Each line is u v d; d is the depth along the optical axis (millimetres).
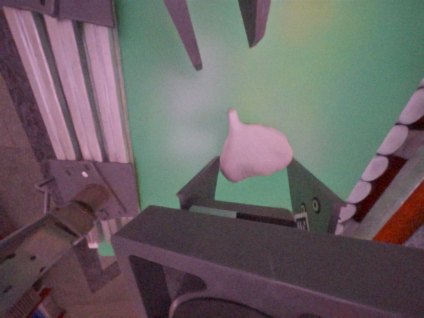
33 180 1049
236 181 118
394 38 334
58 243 200
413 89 395
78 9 215
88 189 311
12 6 205
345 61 340
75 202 272
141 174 392
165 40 279
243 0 76
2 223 1110
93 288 1677
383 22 317
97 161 320
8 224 1148
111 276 1629
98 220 406
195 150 384
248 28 81
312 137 416
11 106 847
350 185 524
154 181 407
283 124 387
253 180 453
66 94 262
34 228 180
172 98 324
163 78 305
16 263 162
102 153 323
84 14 218
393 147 567
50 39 245
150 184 409
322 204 59
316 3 287
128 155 339
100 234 419
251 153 95
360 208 808
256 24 73
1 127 884
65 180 323
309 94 362
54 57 256
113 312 1957
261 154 94
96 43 240
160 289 64
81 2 212
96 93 291
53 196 1123
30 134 922
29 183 1054
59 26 227
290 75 337
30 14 214
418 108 515
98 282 1643
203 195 92
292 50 316
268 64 321
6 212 1126
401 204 474
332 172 485
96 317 1952
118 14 255
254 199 489
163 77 304
